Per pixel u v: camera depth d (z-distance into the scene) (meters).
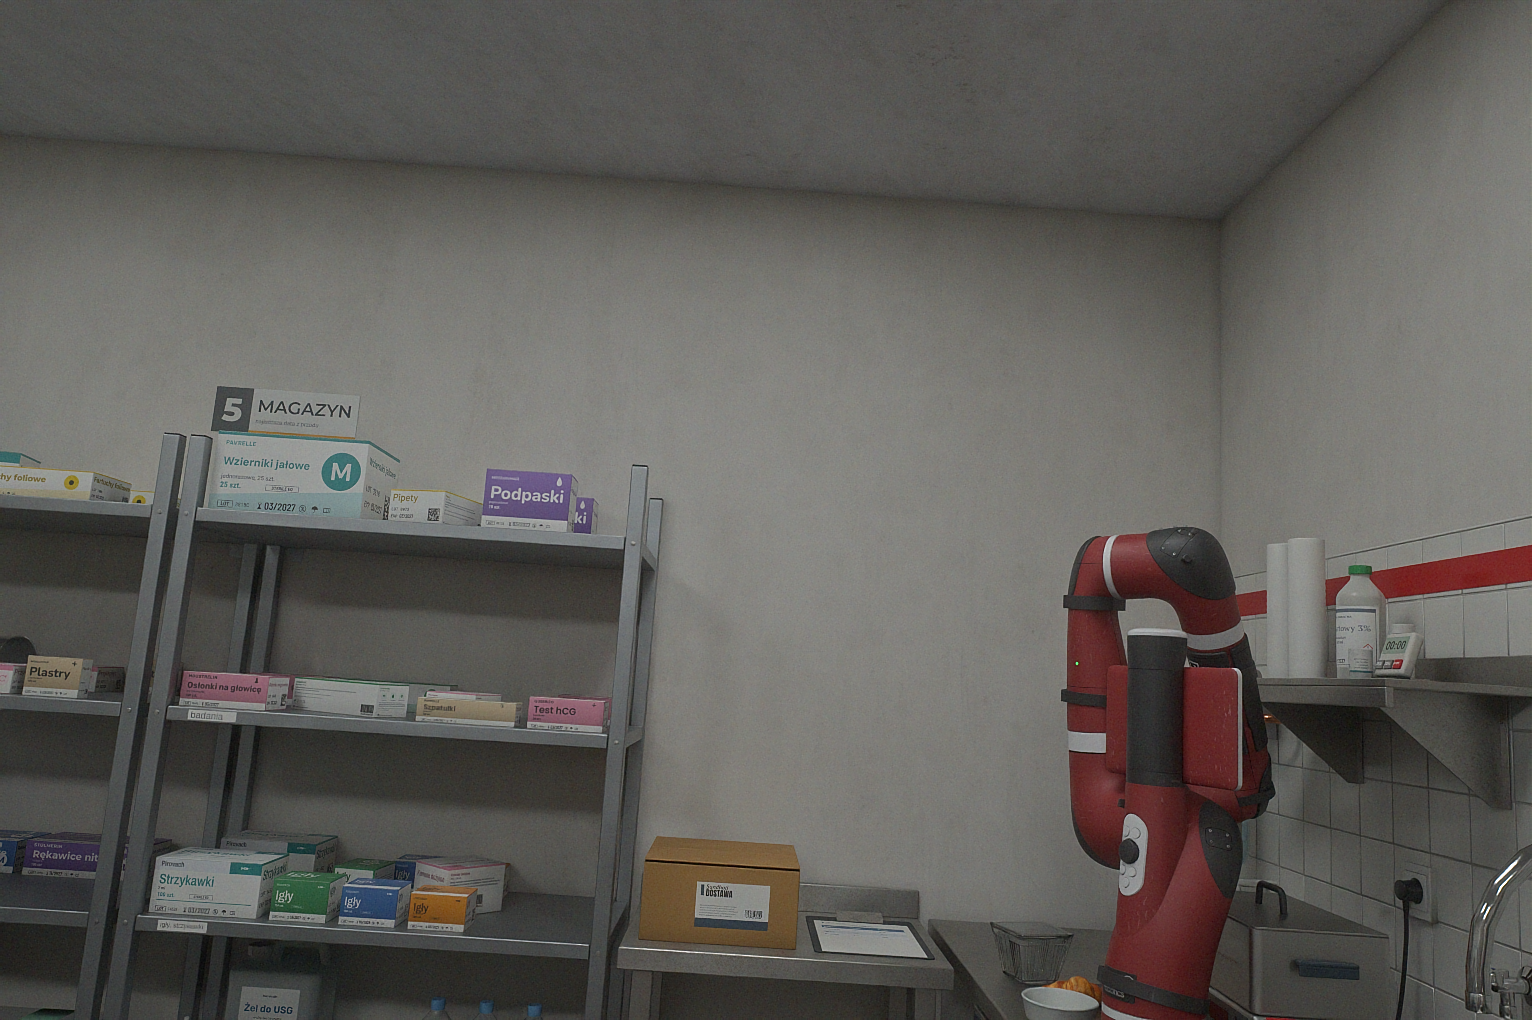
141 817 2.064
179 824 2.485
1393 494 1.928
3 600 2.555
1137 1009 1.475
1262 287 2.496
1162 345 2.704
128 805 2.085
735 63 2.199
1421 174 1.909
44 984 2.427
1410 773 1.812
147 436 2.621
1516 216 1.657
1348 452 2.085
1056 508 2.636
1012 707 2.561
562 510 2.199
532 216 2.725
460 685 2.545
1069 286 2.723
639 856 2.493
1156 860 1.514
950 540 2.619
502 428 2.640
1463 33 1.818
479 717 2.133
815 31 2.073
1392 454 1.939
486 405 2.648
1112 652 1.760
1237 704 1.486
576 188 2.738
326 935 2.040
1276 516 2.355
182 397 2.637
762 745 2.537
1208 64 2.094
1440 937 1.707
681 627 2.575
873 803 2.521
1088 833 1.713
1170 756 1.542
